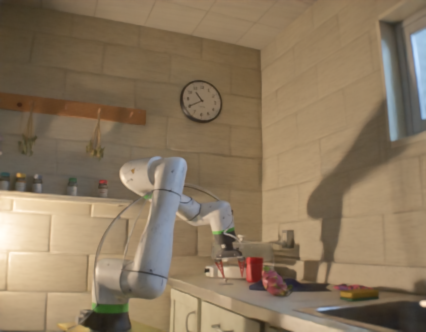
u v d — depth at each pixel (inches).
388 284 57.67
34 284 76.27
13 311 73.79
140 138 89.94
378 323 45.92
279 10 87.35
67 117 84.62
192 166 93.42
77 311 78.39
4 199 76.96
